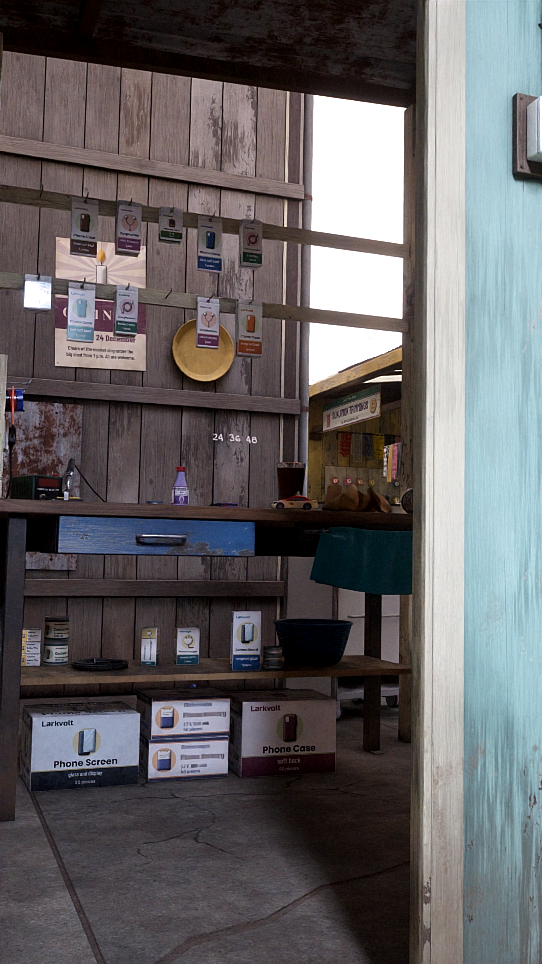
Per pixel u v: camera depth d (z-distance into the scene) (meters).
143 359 4.419
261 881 1.887
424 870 1.269
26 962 1.497
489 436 1.374
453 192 1.358
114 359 4.372
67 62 4.397
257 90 4.728
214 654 4.441
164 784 2.656
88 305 2.997
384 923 1.688
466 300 1.376
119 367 4.378
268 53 3.354
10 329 4.220
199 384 4.508
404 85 3.622
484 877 1.320
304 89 3.373
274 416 4.631
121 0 2.974
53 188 4.333
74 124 4.388
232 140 4.655
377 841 2.166
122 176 4.450
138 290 3.089
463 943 1.302
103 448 4.329
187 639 2.838
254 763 2.765
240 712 2.784
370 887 1.870
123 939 1.592
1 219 4.240
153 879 1.886
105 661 2.779
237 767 2.786
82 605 4.247
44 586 4.171
